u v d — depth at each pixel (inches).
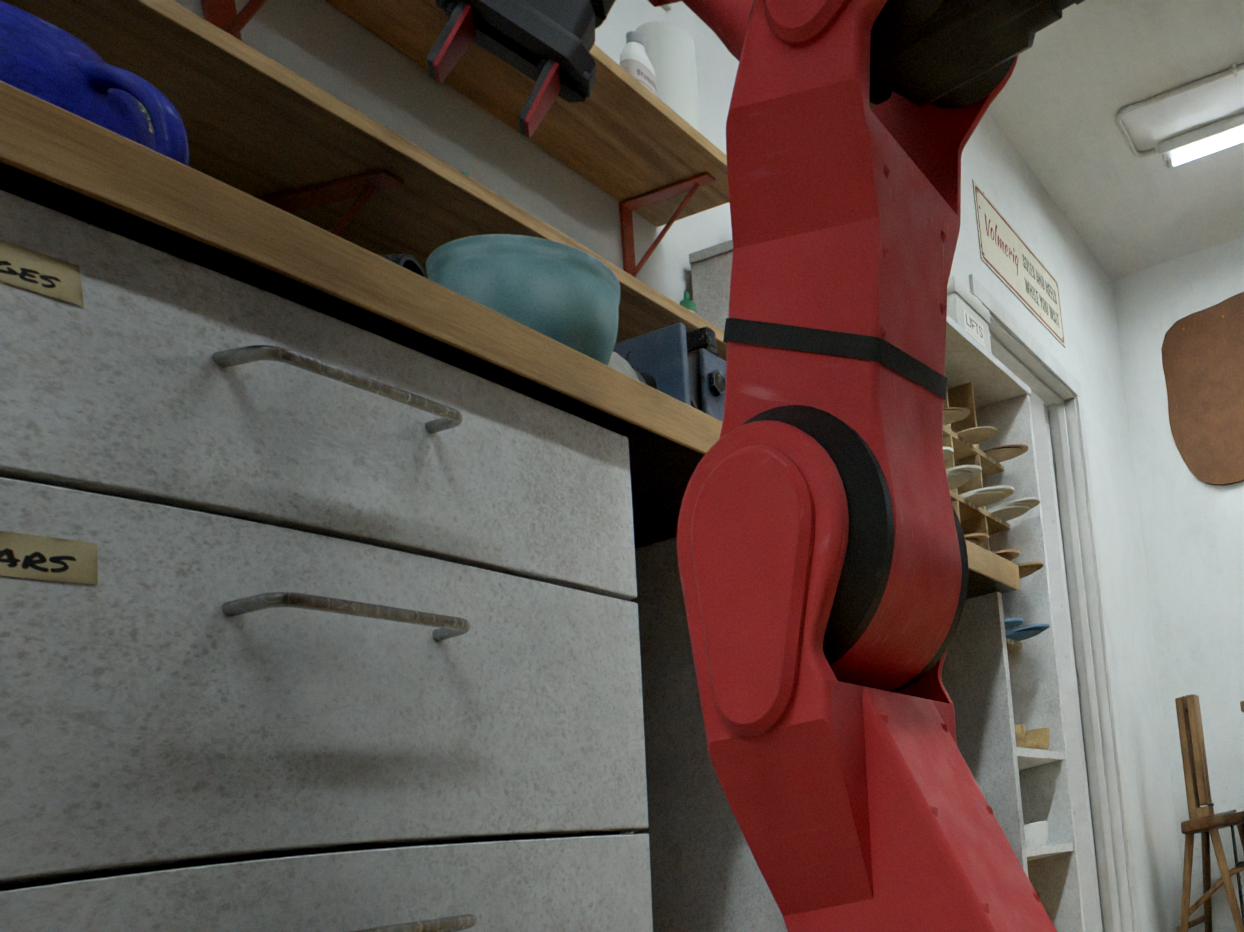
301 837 31.48
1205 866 199.44
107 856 28.46
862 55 29.32
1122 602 196.32
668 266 91.75
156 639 29.66
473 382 38.57
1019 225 175.14
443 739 35.43
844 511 27.57
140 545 29.77
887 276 30.12
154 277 31.21
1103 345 210.23
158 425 30.53
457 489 37.29
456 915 34.99
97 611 28.98
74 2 51.54
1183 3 156.81
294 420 33.09
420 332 36.45
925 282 32.33
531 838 41.98
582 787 40.16
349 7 68.72
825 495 27.35
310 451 33.29
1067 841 121.32
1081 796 177.92
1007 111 170.76
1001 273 163.63
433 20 69.77
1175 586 213.02
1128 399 219.74
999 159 171.15
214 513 31.49
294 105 55.91
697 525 27.55
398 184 60.77
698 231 96.29
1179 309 219.19
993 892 28.24
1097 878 177.85
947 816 28.39
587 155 82.02
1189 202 202.94
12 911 27.40
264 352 31.64
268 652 31.48
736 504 27.41
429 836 34.57
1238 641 208.75
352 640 33.39
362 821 32.87
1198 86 172.18
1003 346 165.41
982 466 125.55
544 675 39.35
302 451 33.11
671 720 56.27
